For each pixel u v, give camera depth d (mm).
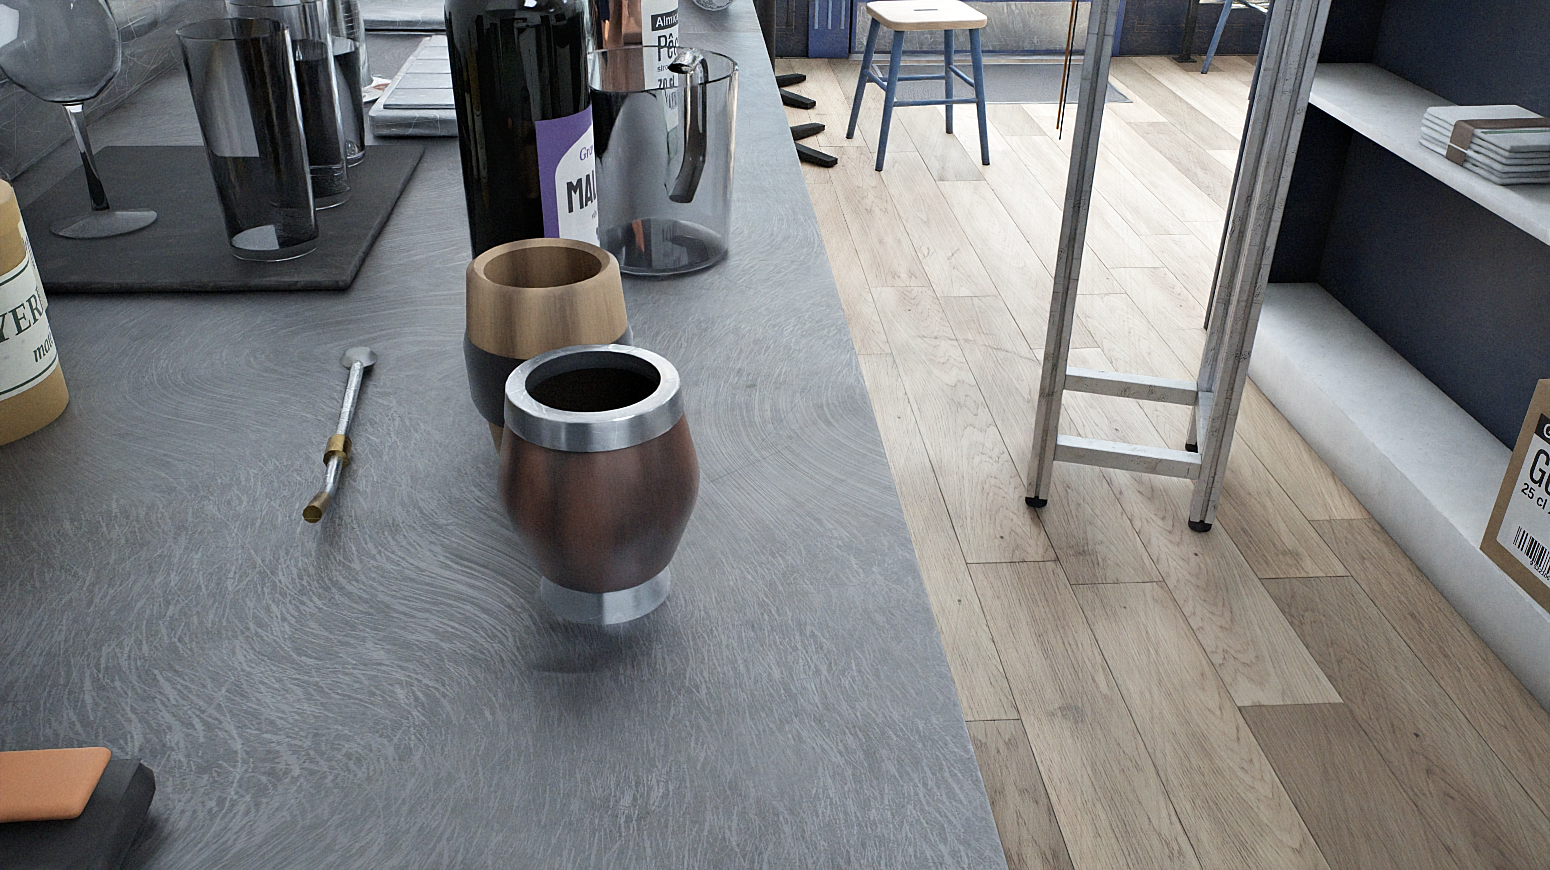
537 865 419
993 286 3214
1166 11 5362
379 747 465
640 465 489
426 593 547
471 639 520
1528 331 2230
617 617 530
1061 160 4141
